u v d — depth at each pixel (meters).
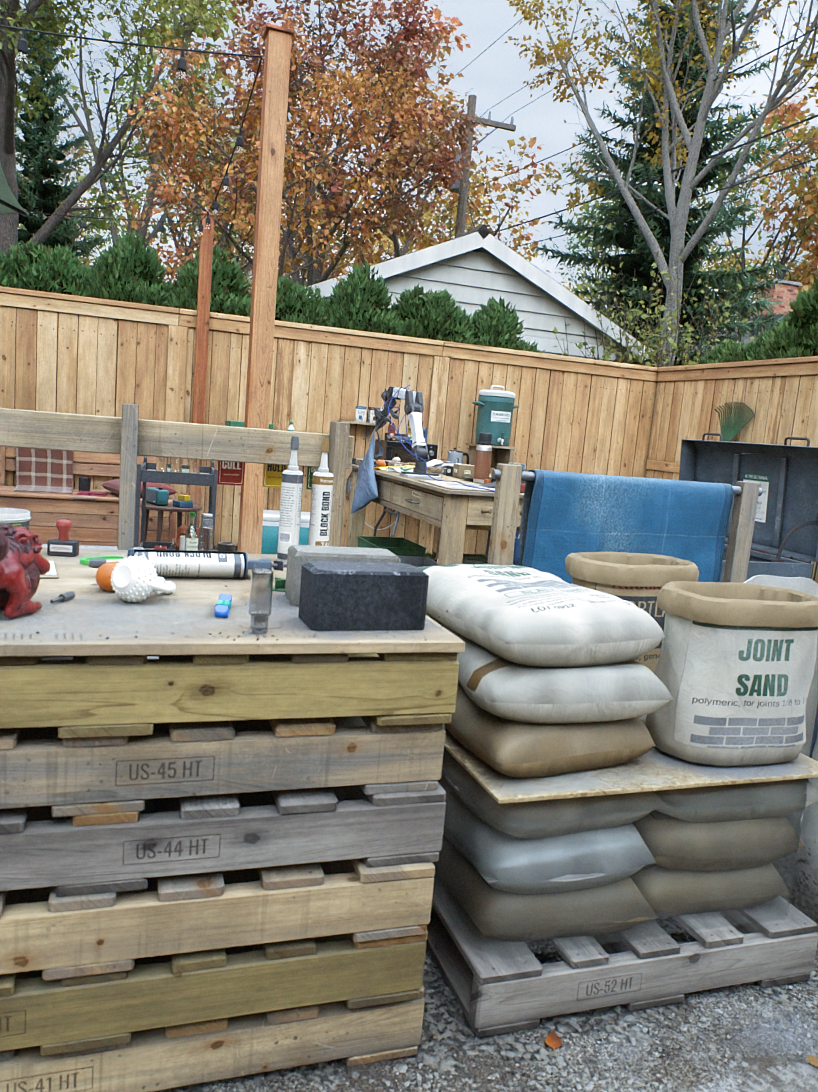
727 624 1.647
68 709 1.181
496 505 2.352
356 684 1.316
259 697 1.268
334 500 2.152
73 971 1.238
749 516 2.624
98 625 1.264
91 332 6.150
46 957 1.222
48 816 1.563
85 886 1.234
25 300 5.962
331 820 1.344
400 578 1.377
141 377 6.311
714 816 1.719
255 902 1.312
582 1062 1.494
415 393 4.564
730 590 1.860
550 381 7.405
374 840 1.375
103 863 1.238
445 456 7.204
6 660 1.151
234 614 1.408
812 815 1.916
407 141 8.528
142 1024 1.287
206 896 1.286
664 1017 1.635
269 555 2.040
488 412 6.882
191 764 1.264
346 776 1.352
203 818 1.280
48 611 1.324
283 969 1.349
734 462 5.238
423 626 1.410
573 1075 1.462
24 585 1.248
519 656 1.521
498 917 1.585
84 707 1.187
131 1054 1.306
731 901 1.769
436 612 1.792
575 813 1.593
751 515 2.625
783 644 1.692
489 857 1.590
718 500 2.565
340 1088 1.392
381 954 1.402
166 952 1.279
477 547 7.443
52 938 1.221
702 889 1.750
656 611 2.063
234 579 1.707
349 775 1.353
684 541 2.550
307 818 1.331
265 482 2.224
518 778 1.576
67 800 1.212
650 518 2.499
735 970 1.713
